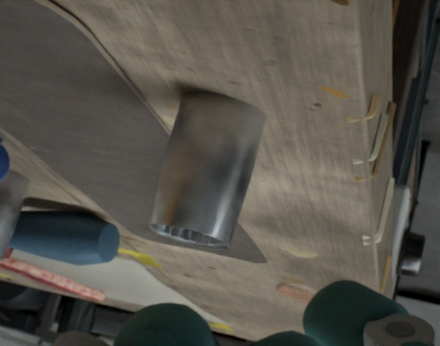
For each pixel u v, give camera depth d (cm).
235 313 90.1
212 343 18.7
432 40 210.1
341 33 24.9
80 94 35.3
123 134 39.1
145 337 18.3
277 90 30.2
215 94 31.9
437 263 445.4
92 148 42.6
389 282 71.7
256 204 45.7
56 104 37.2
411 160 202.8
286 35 26.0
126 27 28.3
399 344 21.5
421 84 207.5
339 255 52.2
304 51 26.7
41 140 43.5
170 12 26.4
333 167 36.7
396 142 110.6
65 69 32.9
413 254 90.3
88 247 57.0
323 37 25.5
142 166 43.4
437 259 437.5
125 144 40.5
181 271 72.9
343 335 22.7
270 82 29.7
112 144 41.0
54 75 33.8
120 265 77.8
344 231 46.5
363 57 26.6
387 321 22.4
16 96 37.7
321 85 28.8
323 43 25.8
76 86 34.4
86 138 41.2
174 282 80.0
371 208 41.2
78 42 29.8
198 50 28.6
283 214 46.3
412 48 109.3
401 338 21.7
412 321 22.4
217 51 28.3
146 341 18.2
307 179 39.2
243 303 81.7
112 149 41.9
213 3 25.2
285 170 38.8
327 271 57.7
